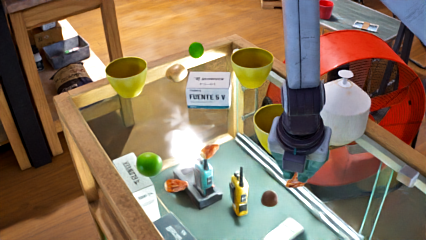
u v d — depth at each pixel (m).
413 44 3.119
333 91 0.786
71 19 3.722
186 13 3.676
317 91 0.499
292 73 0.479
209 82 0.943
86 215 1.891
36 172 2.127
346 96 0.774
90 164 0.827
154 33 3.379
